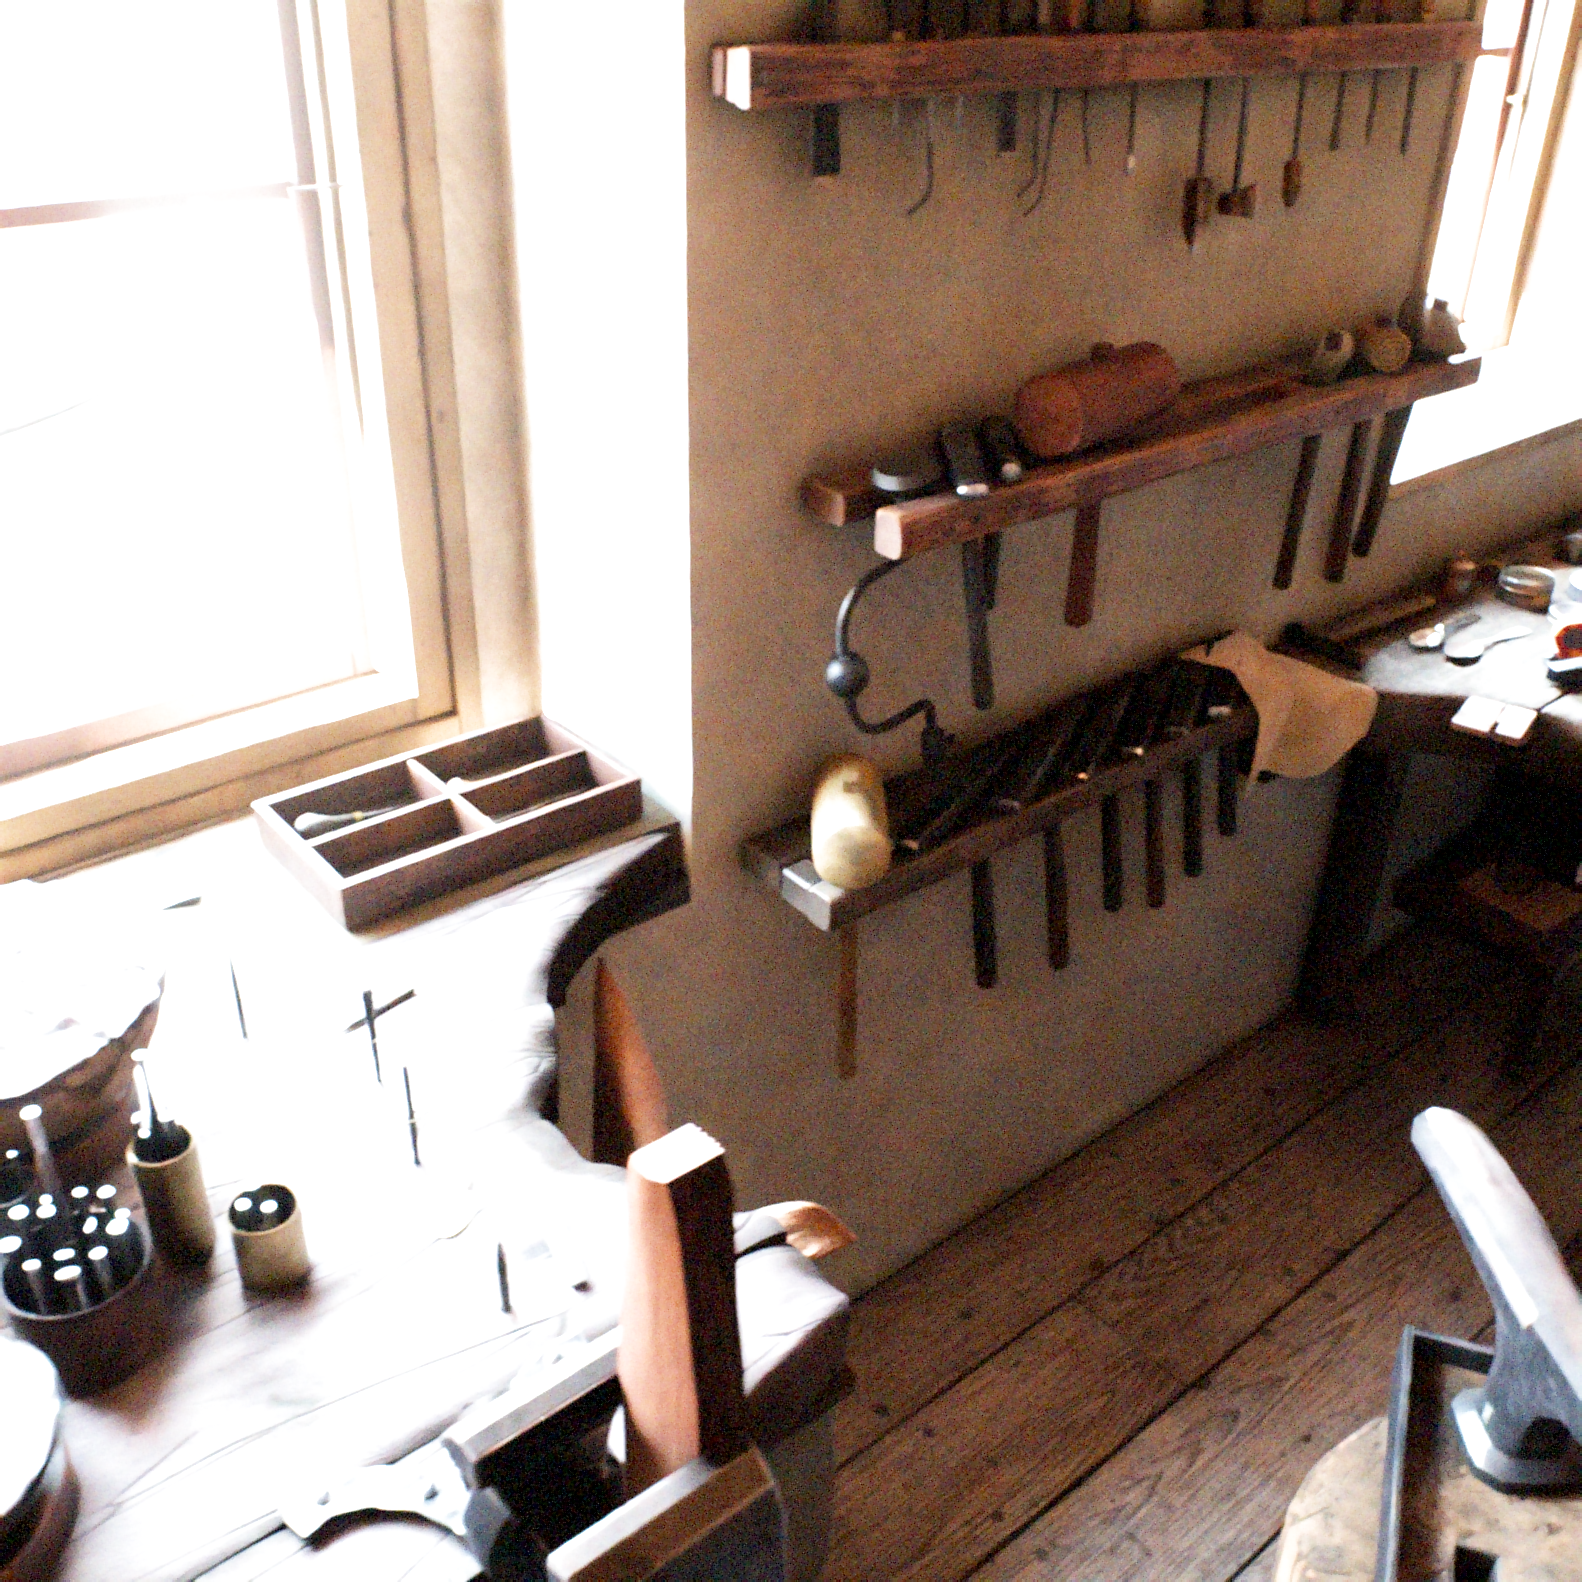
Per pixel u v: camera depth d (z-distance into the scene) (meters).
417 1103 1.206
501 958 1.374
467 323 1.537
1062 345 1.672
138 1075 1.226
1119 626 1.952
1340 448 2.133
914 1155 2.132
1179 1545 1.855
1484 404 2.624
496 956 1.377
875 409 1.528
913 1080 2.055
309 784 1.626
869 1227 2.129
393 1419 0.954
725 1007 1.740
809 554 1.548
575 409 1.518
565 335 1.492
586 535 1.574
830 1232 1.157
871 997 1.917
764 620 1.543
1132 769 1.827
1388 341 1.877
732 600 1.504
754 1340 1.015
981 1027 2.114
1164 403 1.635
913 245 1.476
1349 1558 1.197
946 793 1.688
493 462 1.619
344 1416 0.956
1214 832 2.330
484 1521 0.799
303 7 1.375
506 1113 1.203
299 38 1.401
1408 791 2.744
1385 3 1.754
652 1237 0.680
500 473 1.629
